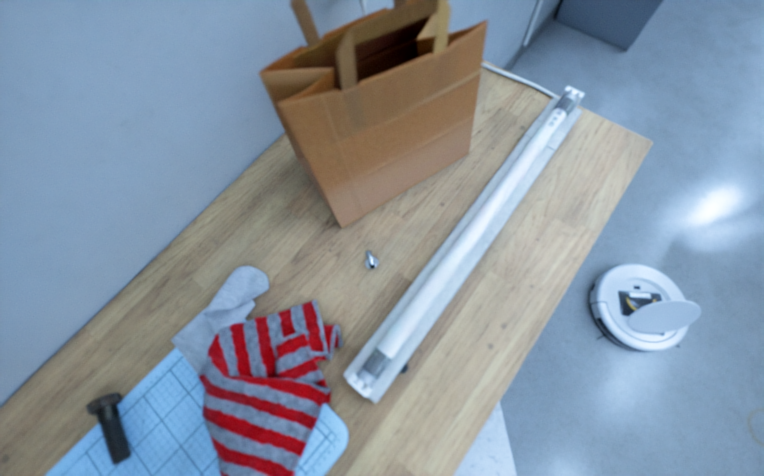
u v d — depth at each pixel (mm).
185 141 512
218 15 446
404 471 447
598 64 1804
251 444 446
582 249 546
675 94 1702
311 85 425
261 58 537
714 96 1683
